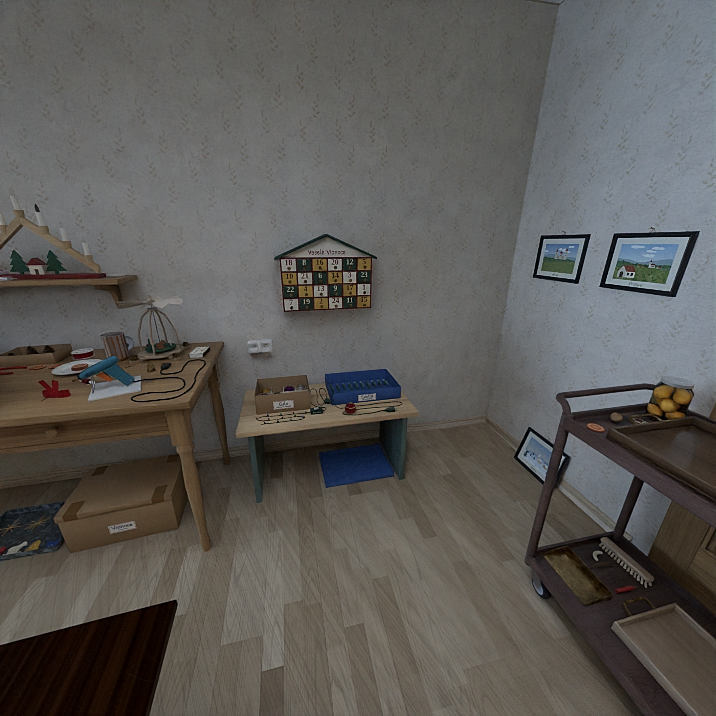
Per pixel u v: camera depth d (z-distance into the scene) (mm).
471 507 1592
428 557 1342
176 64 1310
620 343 1355
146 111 1338
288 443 2017
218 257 1581
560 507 1596
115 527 1386
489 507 1593
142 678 502
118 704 476
